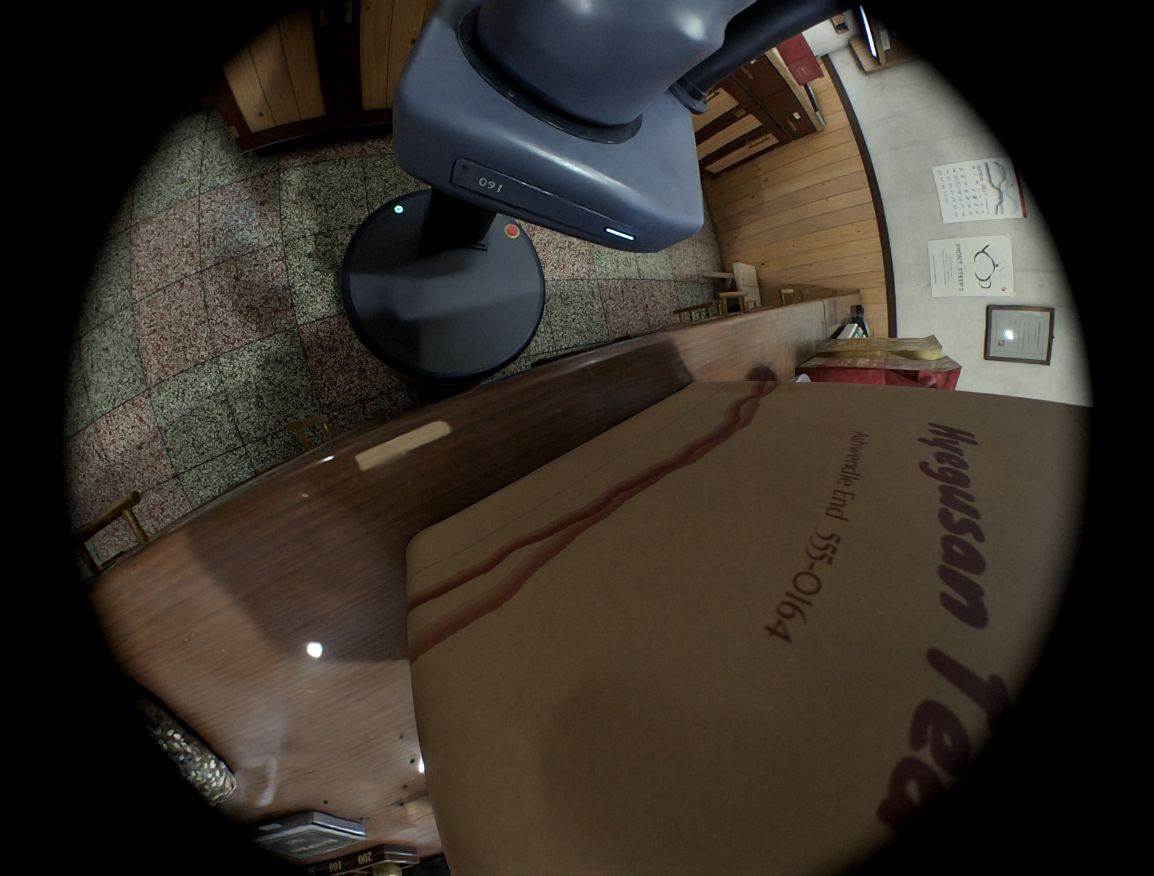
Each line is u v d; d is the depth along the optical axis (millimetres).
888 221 758
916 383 202
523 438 129
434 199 440
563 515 90
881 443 63
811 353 390
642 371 164
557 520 89
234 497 66
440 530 102
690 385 184
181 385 400
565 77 90
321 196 534
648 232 208
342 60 230
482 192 153
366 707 96
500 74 95
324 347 657
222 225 373
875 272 936
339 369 695
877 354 315
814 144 819
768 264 1427
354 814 82
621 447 128
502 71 93
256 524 69
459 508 117
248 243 444
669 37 63
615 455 122
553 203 166
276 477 75
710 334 201
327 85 274
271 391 583
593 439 145
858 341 375
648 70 85
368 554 96
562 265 1050
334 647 88
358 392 738
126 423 277
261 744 57
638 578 58
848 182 808
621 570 61
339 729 86
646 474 98
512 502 109
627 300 1261
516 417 126
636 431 140
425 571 79
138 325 265
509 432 125
